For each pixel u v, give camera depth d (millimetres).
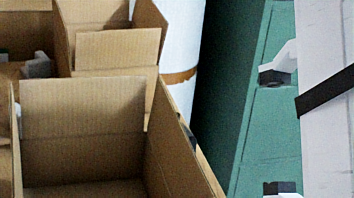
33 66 1304
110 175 1049
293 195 390
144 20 1293
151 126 984
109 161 1030
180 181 833
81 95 949
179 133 844
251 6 1713
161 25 1196
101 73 1171
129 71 1191
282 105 1859
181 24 1734
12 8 1363
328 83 338
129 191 1036
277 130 1913
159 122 942
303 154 360
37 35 1405
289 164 2021
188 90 1912
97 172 1037
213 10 2009
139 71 1199
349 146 332
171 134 880
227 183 2000
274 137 1926
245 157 1936
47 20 1390
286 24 1689
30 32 1396
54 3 1226
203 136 2203
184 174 817
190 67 1862
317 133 351
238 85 1848
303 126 362
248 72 1768
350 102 337
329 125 345
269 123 1885
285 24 1688
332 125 343
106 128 991
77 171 1024
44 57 1330
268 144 1936
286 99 1850
